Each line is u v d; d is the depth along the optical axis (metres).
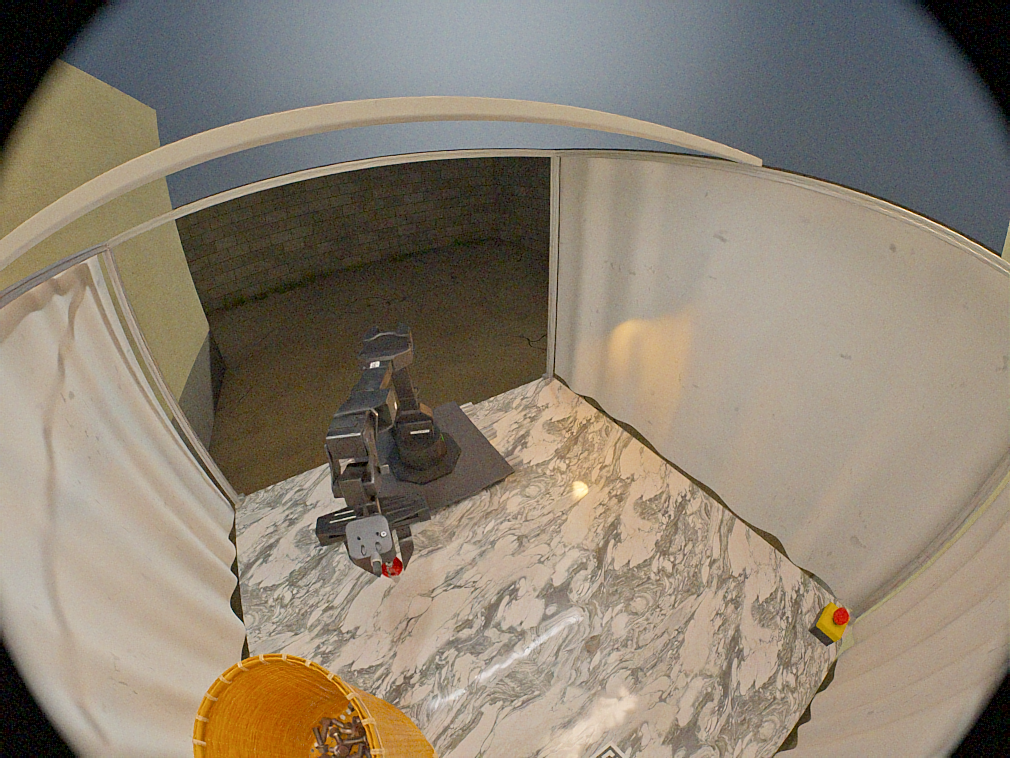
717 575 0.694
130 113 1.161
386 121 0.217
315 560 0.748
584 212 0.943
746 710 0.435
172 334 2.033
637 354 1.002
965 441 0.298
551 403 1.246
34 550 0.144
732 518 0.818
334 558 0.758
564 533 0.827
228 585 0.632
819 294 0.506
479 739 0.454
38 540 0.157
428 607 0.674
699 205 0.658
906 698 0.180
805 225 0.483
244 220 4.649
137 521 0.405
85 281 0.357
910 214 0.287
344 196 5.444
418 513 0.436
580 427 1.140
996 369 0.229
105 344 0.418
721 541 0.767
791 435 0.641
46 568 0.154
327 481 0.959
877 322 0.423
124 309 0.483
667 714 0.466
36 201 0.473
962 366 0.289
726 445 0.821
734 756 0.365
